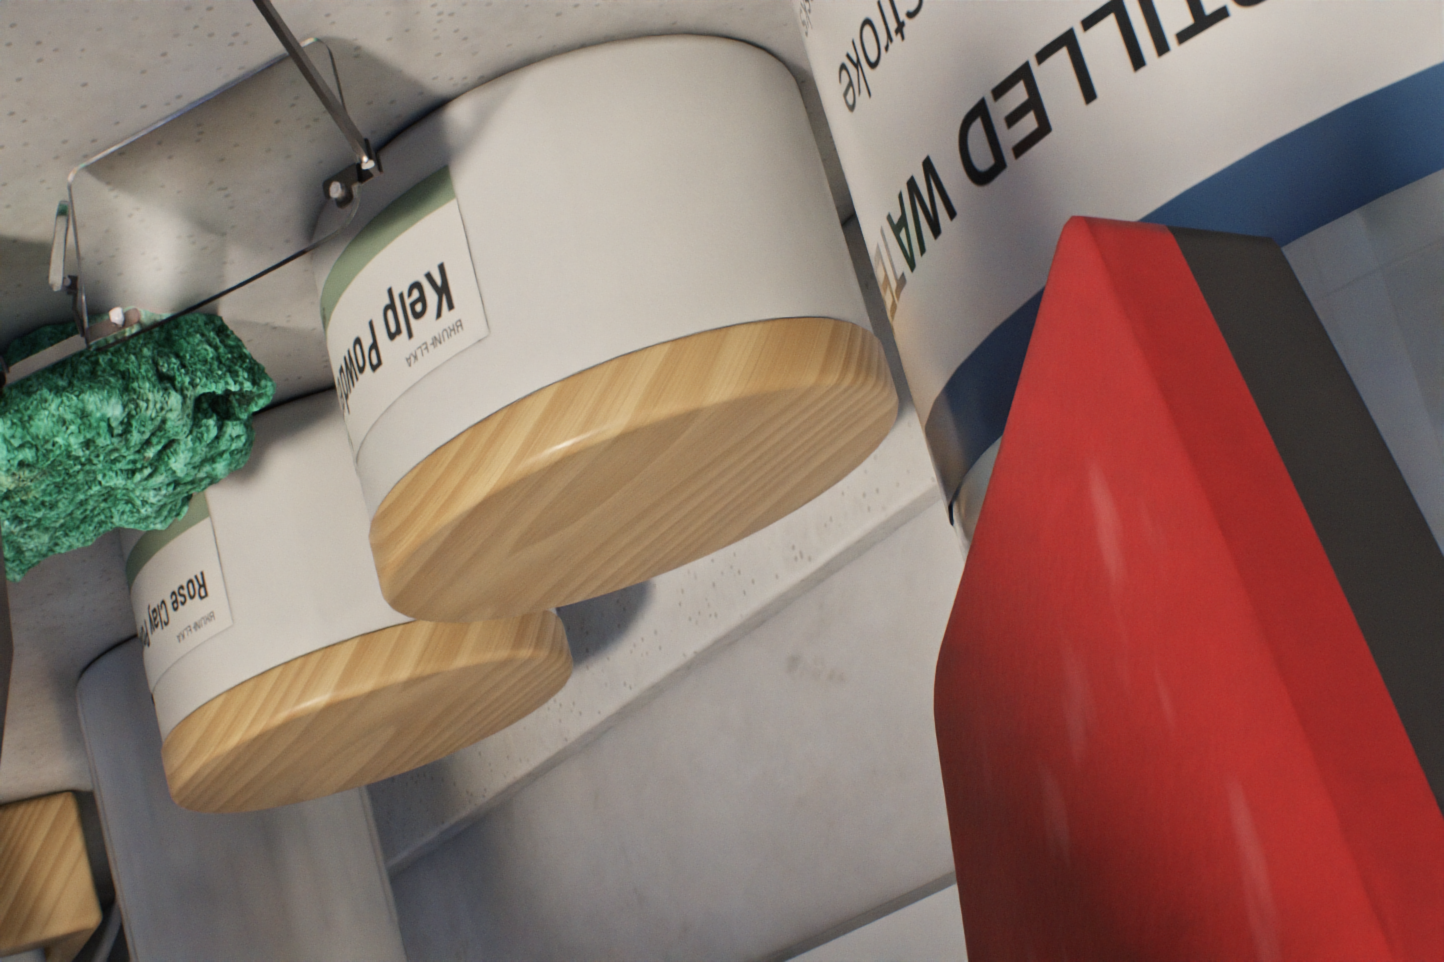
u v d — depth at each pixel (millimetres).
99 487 390
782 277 363
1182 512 54
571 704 604
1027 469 67
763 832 562
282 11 316
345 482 460
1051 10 200
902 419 477
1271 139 186
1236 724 50
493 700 503
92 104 318
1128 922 56
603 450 350
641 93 361
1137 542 57
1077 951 60
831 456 406
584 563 414
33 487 381
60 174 334
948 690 74
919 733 506
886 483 484
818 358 360
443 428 356
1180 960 52
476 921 698
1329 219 183
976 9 207
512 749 634
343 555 455
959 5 209
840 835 535
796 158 380
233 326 418
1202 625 52
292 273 405
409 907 739
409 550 364
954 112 211
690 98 365
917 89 216
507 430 348
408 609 398
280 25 264
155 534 470
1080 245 63
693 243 355
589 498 373
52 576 515
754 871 566
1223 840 50
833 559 506
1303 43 186
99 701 589
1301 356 59
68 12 292
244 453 414
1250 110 187
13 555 401
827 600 531
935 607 498
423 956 734
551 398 346
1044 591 65
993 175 207
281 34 266
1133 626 57
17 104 309
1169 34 192
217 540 459
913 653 506
